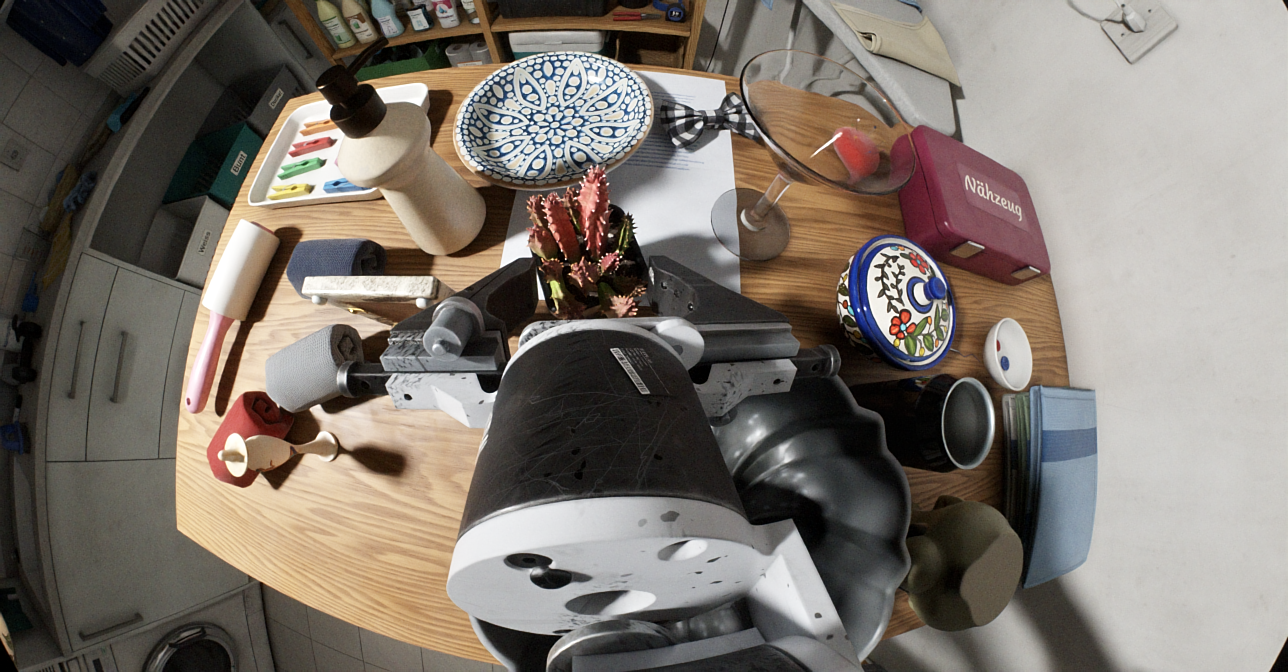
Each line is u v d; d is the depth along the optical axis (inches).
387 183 6.71
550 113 12.31
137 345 17.66
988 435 6.06
